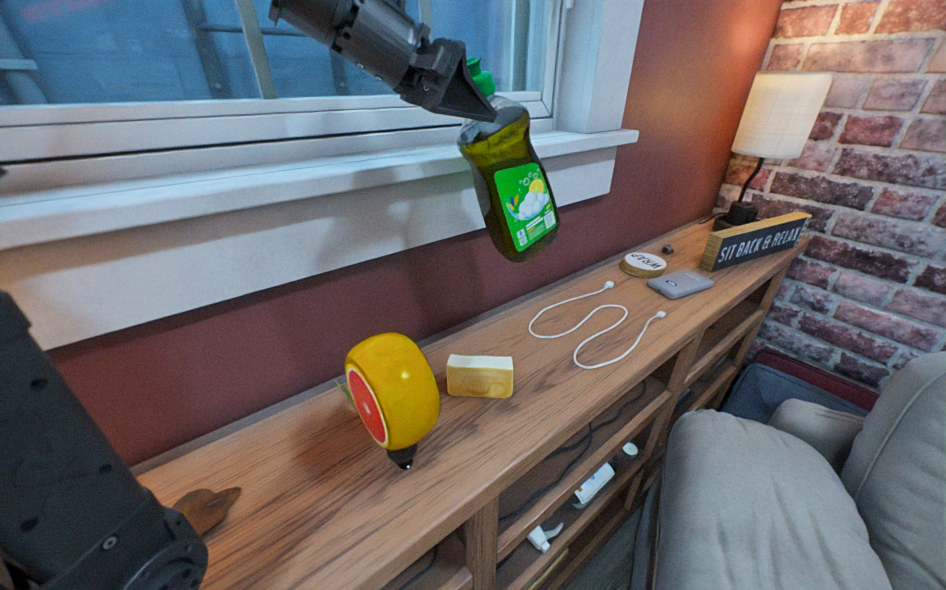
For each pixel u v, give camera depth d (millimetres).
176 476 410
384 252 490
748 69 959
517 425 473
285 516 374
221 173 380
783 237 918
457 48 304
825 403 999
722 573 451
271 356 471
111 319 341
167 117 367
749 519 502
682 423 723
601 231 837
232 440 451
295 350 489
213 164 398
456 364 489
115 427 395
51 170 329
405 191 473
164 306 362
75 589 190
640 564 822
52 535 179
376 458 431
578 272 848
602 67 601
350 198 433
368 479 409
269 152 426
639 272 815
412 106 515
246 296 423
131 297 343
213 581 326
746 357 1269
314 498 390
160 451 434
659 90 756
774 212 1074
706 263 845
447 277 603
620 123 690
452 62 307
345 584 325
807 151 977
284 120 425
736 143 932
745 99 1021
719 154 1062
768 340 1196
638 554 882
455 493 396
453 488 401
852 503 540
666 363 840
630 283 795
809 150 974
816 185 985
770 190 1068
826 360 1090
